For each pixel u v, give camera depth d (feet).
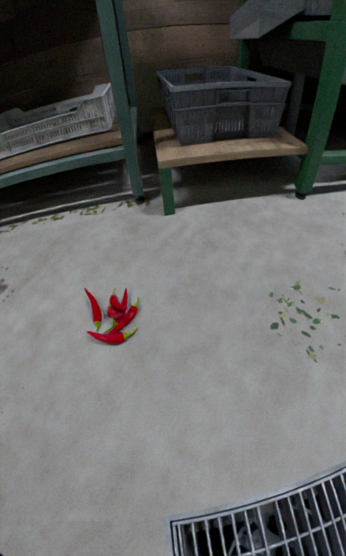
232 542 1.254
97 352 1.523
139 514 0.915
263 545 0.817
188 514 0.908
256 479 0.981
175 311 1.702
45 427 1.200
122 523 0.888
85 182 3.294
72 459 1.088
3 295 1.928
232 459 1.058
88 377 1.408
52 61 3.120
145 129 4.216
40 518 0.879
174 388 1.336
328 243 2.050
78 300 1.835
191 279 1.894
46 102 3.533
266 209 2.473
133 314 1.648
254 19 2.462
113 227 2.461
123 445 1.139
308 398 1.210
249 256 2.016
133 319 1.682
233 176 3.032
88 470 1.053
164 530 0.865
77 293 1.885
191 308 1.708
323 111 1.845
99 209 2.737
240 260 1.992
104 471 1.051
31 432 1.177
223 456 1.072
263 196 2.654
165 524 0.883
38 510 0.904
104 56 3.246
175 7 2.898
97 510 0.925
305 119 4.421
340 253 1.951
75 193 3.092
